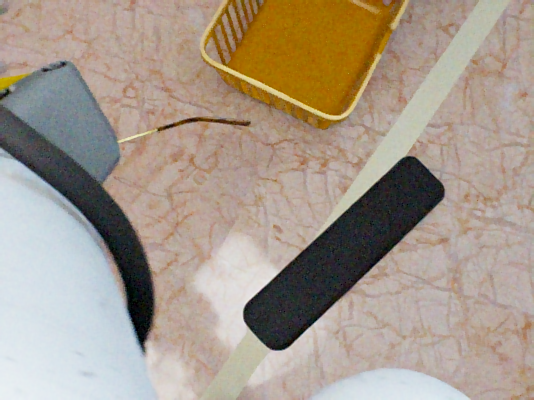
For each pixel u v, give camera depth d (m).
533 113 0.694
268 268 0.657
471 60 0.706
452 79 0.701
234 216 0.668
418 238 0.665
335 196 0.673
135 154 0.680
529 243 0.665
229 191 0.673
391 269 0.658
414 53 0.707
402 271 0.658
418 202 0.652
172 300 0.650
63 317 0.105
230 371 0.636
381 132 0.688
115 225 0.163
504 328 0.646
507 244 0.664
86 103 0.249
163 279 0.654
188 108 0.691
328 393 0.151
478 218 0.670
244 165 0.679
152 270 0.656
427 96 0.696
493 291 0.654
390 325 0.646
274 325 0.626
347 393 0.147
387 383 0.146
